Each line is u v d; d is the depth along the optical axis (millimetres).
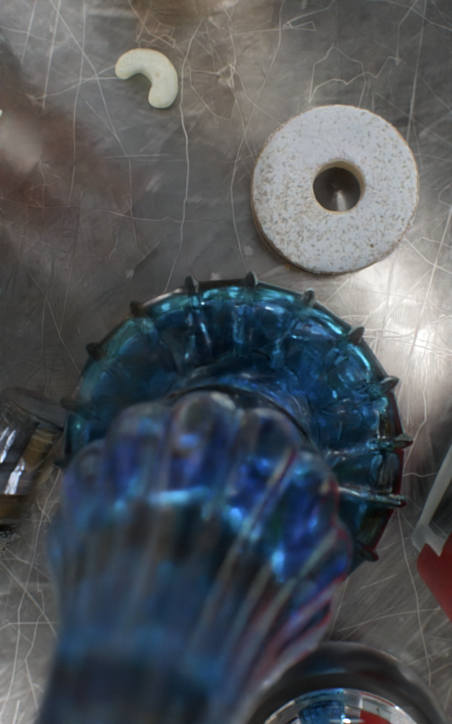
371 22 304
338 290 307
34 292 312
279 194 283
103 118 310
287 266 306
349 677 288
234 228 308
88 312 311
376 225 281
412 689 291
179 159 309
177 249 309
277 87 306
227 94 307
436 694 308
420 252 305
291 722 277
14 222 312
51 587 314
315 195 294
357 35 305
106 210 310
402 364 306
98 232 311
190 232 309
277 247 287
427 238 305
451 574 238
